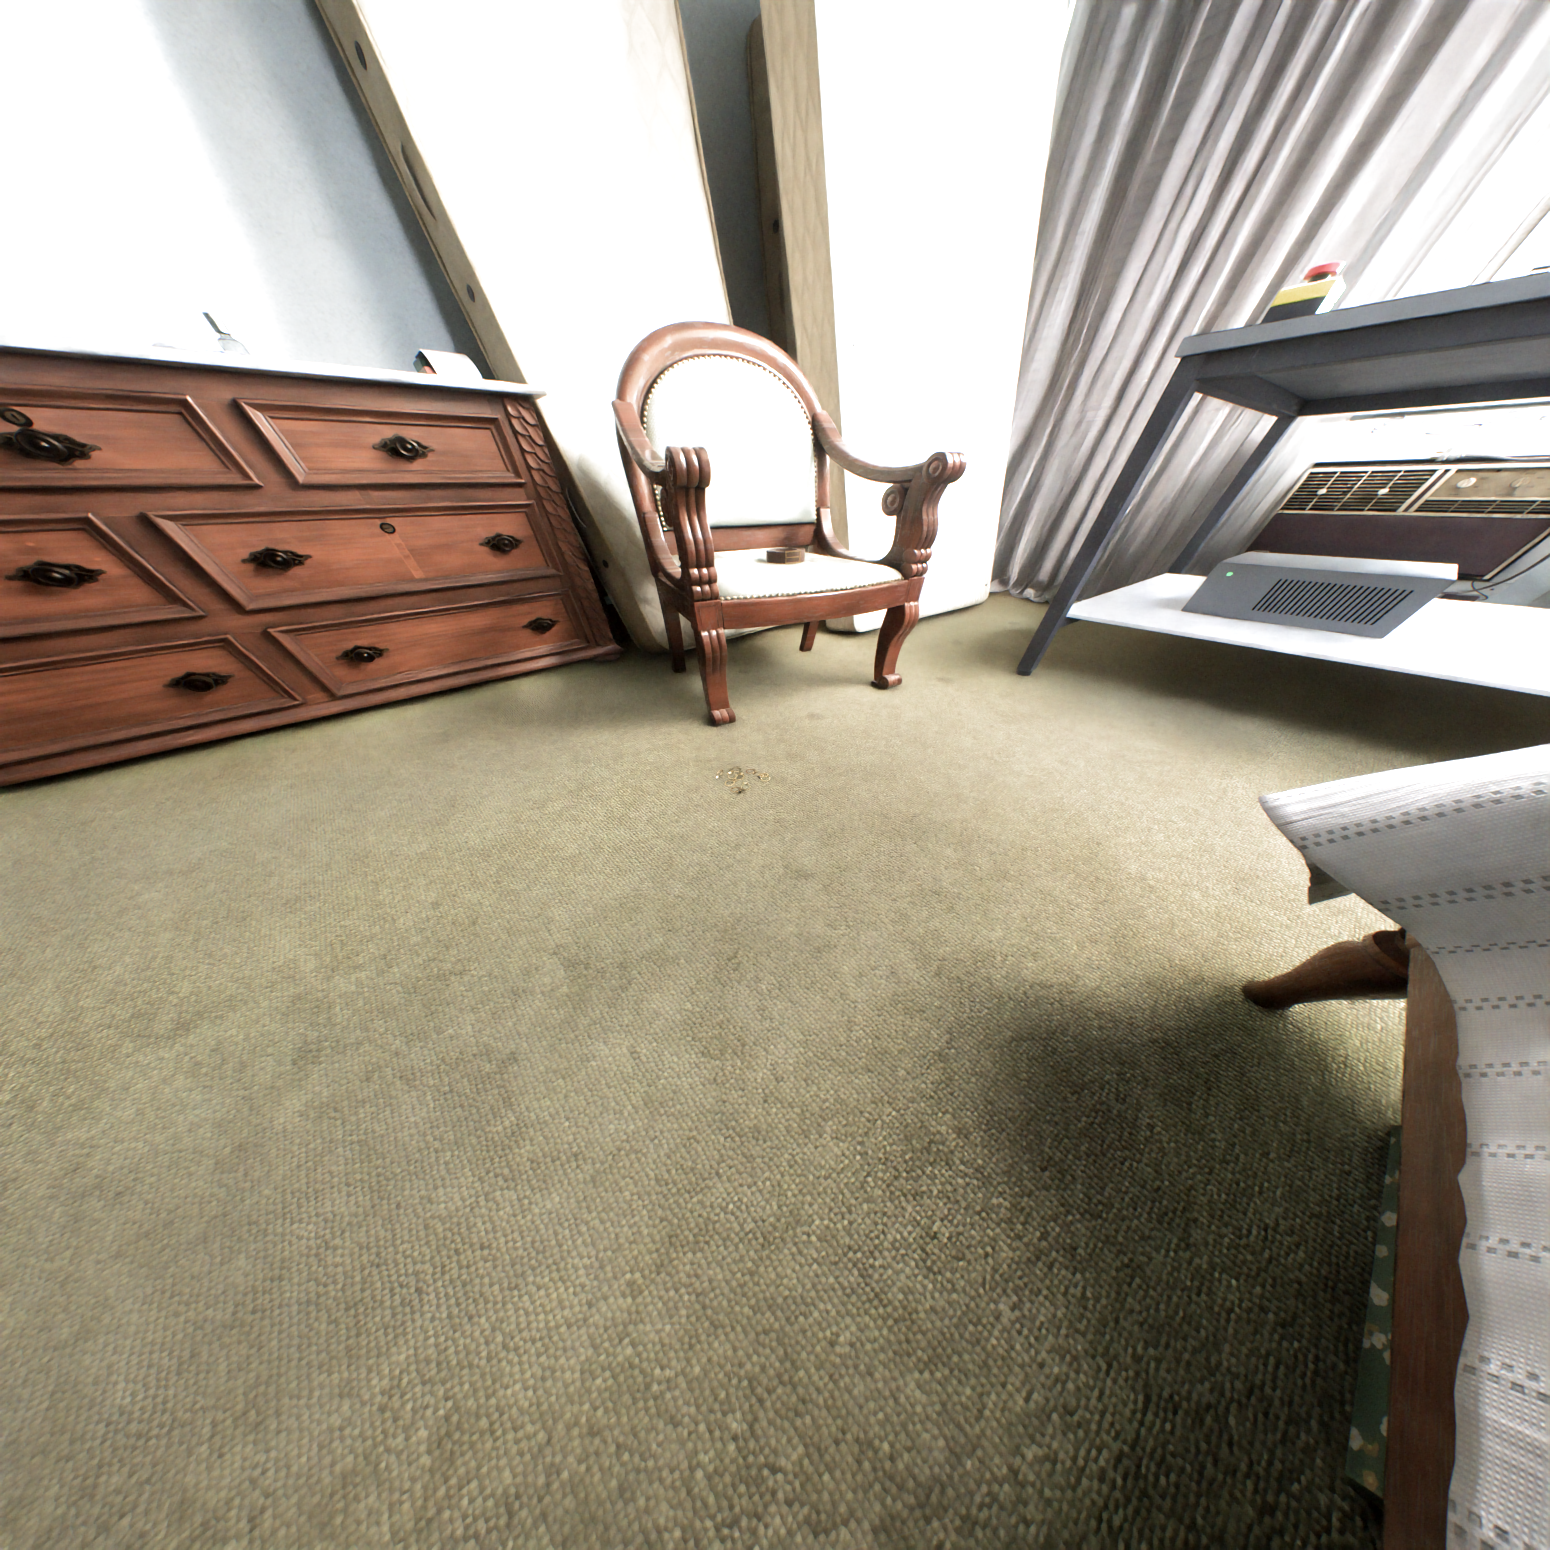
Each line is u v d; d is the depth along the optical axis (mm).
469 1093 408
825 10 789
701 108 1105
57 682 774
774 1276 311
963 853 663
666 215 1012
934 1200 343
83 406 631
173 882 636
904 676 1278
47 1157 372
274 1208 344
